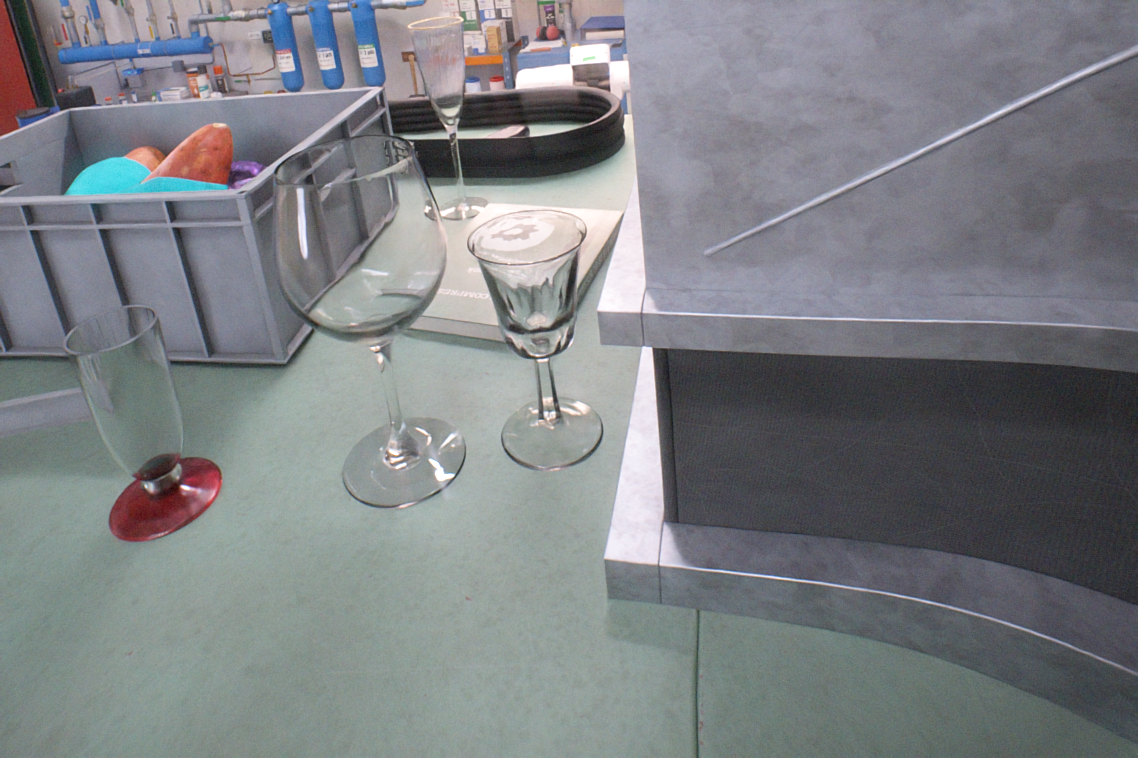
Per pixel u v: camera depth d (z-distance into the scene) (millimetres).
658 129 352
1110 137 304
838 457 383
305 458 551
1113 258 318
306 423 589
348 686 383
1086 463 350
